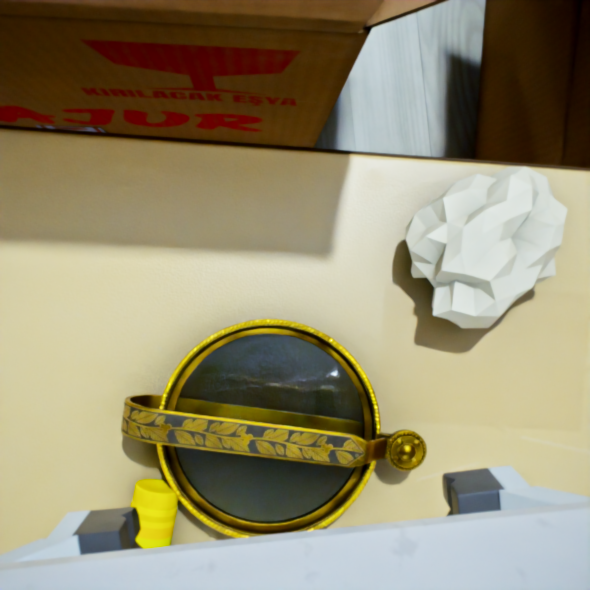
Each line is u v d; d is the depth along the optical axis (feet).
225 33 1.035
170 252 0.817
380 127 3.217
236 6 0.857
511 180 0.738
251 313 0.824
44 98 1.535
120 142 0.810
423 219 0.770
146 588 0.336
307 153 0.821
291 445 0.749
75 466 0.821
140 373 0.820
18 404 0.816
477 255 0.731
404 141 3.224
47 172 0.808
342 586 0.318
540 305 0.838
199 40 1.075
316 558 0.347
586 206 0.836
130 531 0.528
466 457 0.840
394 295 0.830
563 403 0.843
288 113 1.588
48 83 1.402
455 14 3.214
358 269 0.827
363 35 1.023
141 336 0.819
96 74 1.316
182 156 0.814
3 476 0.818
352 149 3.215
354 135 3.213
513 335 0.838
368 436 0.804
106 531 0.495
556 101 2.353
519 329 0.838
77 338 0.816
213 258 0.820
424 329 0.833
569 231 0.837
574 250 0.838
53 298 0.813
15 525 0.820
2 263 0.809
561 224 0.754
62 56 1.201
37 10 0.944
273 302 0.824
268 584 0.327
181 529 0.829
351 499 0.796
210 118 1.687
